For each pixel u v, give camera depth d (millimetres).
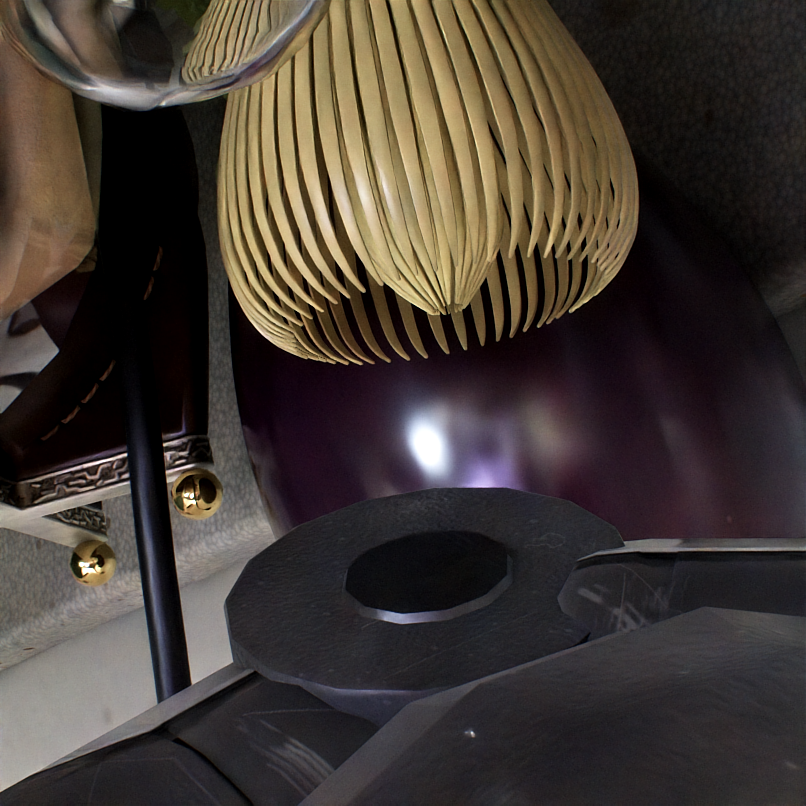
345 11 275
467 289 285
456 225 265
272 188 272
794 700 63
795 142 370
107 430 399
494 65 270
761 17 375
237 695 133
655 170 352
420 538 144
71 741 573
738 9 379
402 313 313
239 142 279
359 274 332
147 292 399
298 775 128
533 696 67
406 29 271
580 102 275
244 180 276
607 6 402
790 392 341
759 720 62
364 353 329
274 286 275
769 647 67
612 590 135
